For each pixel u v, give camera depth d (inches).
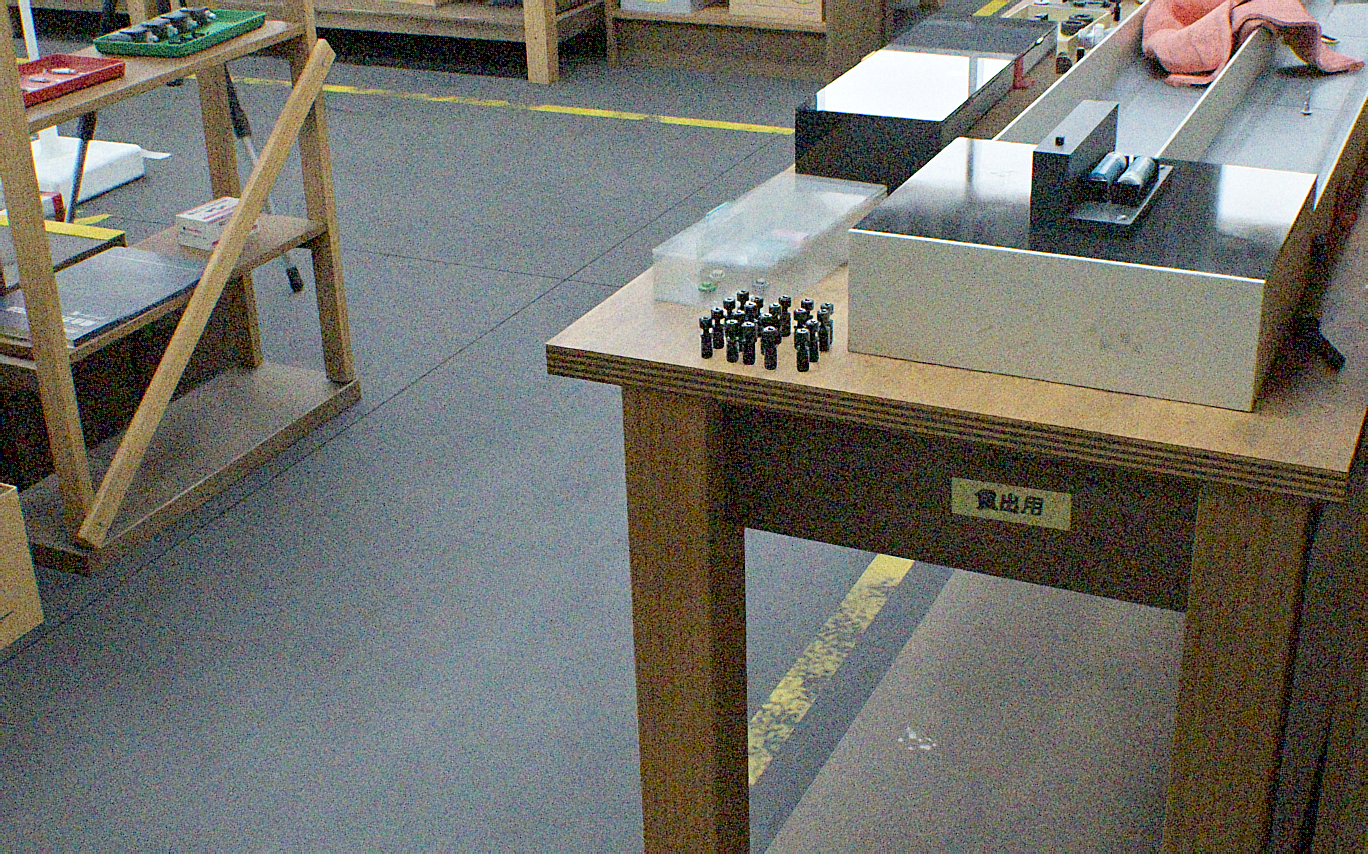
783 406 42.18
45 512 95.99
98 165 151.86
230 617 88.22
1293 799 62.44
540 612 87.84
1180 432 38.81
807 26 177.06
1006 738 66.37
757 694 80.79
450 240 138.87
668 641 48.07
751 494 46.18
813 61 179.46
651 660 48.59
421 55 195.82
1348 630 38.27
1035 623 73.62
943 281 41.57
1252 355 39.06
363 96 180.36
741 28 181.40
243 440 103.52
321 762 76.97
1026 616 74.14
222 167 107.71
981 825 61.76
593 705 80.38
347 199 149.30
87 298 93.93
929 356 42.50
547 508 97.77
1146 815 61.94
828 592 88.76
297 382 110.97
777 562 91.64
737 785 51.01
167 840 72.31
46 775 76.56
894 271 42.01
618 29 187.46
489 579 90.92
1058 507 42.48
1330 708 67.39
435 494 99.69
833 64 177.62
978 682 69.81
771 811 73.03
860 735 66.85
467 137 165.24
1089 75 61.64
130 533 94.22
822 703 79.98
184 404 108.46
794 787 74.45
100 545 91.53
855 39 182.14
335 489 100.61
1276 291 40.57
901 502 44.33
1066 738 66.24
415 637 86.06
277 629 87.07
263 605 89.20
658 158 157.16
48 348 87.26
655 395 45.09
